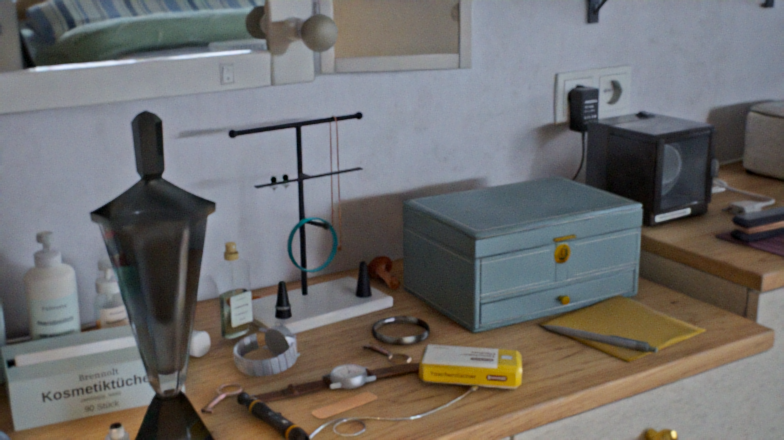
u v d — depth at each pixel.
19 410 0.979
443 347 1.089
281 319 1.208
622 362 1.111
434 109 1.440
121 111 1.207
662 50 1.646
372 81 1.377
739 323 1.211
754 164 1.675
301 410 1.014
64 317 1.103
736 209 1.469
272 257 1.360
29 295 1.094
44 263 1.092
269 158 1.323
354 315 1.245
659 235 1.381
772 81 1.804
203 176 1.281
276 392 1.048
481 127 1.491
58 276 1.092
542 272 1.219
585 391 1.048
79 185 1.201
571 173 1.605
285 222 1.358
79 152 1.192
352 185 1.399
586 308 1.255
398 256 1.467
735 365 1.176
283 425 0.954
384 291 1.332
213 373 1.100
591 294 1.265
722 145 1.774
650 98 1.657
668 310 1.254
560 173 1.593
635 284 1.297
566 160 1.593
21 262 1.187
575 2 1.528
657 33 1.631
